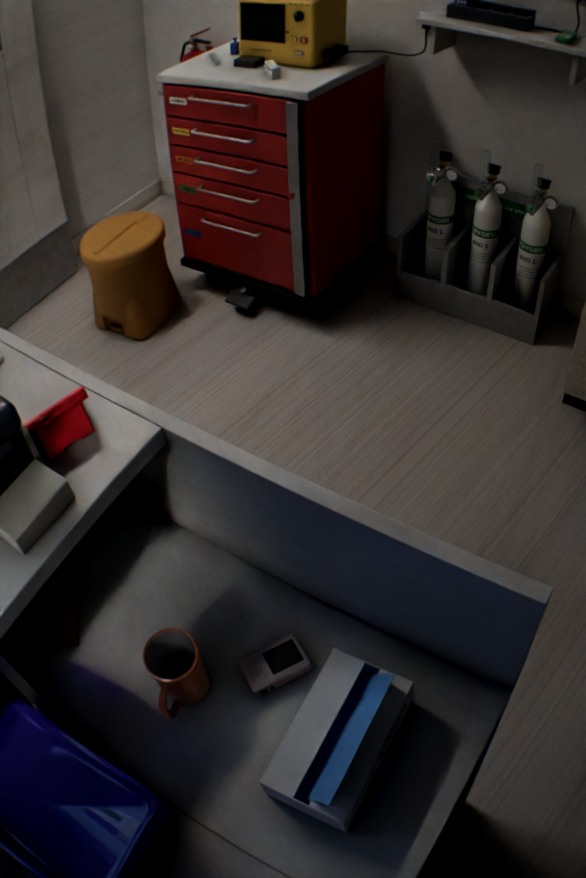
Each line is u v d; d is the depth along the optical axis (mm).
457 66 2307
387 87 2481
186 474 962
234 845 767
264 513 926
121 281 2387
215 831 774
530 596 780
